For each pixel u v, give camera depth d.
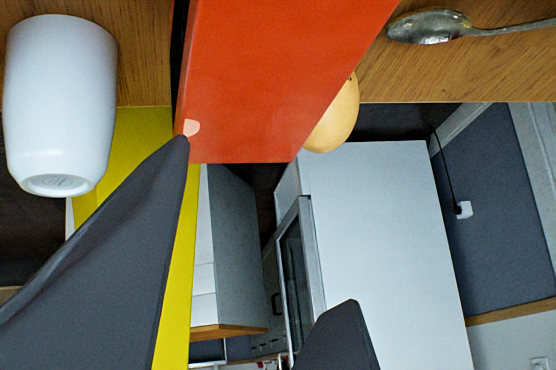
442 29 0.355
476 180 2.135
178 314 0.757
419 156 2.409
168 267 0.079
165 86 0.398
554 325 1.699
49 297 0.056
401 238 2.250
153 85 0.394
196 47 0.194
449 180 2.234
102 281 0.064
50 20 0.301
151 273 0.074
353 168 2.326
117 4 0.303
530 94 0.481
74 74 0.296
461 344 2.132
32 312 0.053
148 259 0.075
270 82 0.225
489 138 2.031
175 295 0.761
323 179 2.282
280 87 0.230
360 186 2.302
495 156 1.998
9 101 0.291
